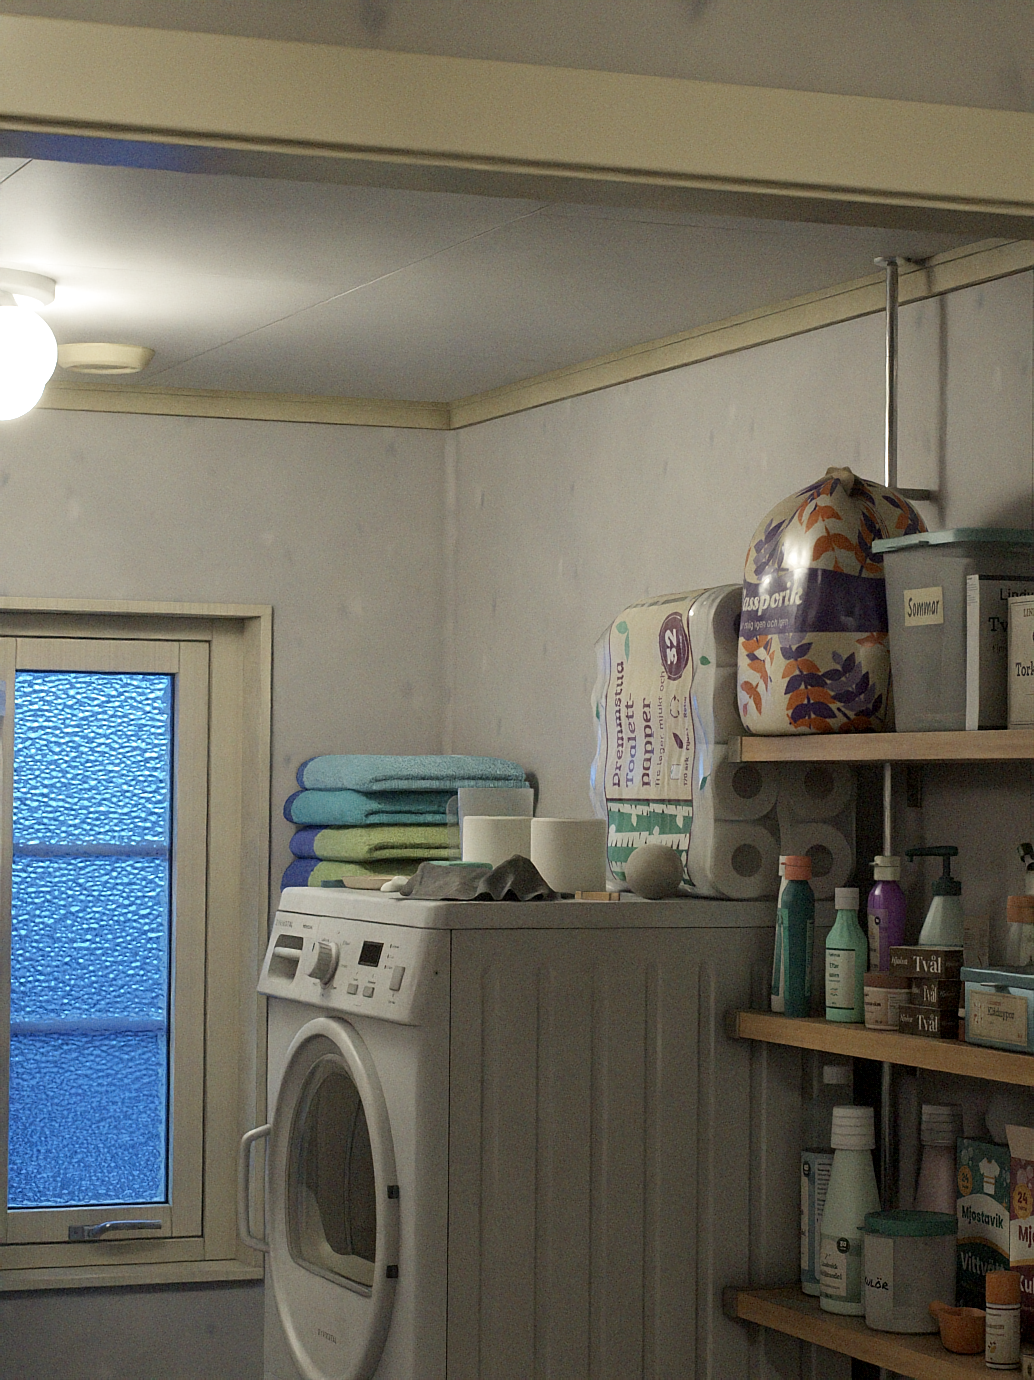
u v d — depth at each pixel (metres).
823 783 4.099
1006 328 3.895
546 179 1.912
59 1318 5.340
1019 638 3.420
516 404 5.328
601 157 1.902
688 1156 3.978
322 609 5.538
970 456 3.969
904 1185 4.084
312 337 4.817
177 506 5.449
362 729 5.558
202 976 5.546
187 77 1.811
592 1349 3.928
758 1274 4.011
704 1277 3.985
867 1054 3.657
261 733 5.481
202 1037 5.543
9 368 4.136
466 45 1.886
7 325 4.137
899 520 3.812
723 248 3.992
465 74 1.872
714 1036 3.995
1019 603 3.422
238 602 5.484
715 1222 3.989
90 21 1.793
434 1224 3.855
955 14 2.004
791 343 4.428
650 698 4.199
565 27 1.909
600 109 1.902
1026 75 2.022
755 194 1.954
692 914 3.987
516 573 5.348
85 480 5.393
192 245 4.008
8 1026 5.422
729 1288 3.970
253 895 5.492
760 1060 4.020
